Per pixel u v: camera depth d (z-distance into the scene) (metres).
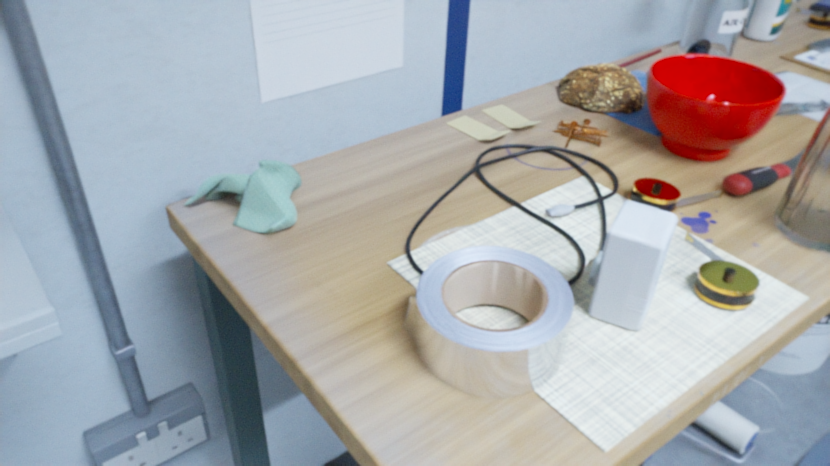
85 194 0.706
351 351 0.537
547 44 1.066
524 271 0.539
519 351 0.472
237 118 0.791
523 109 0.912
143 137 0.732
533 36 1.037
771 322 0.574
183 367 0.928
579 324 0.566
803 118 0.907
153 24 0.681
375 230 0.673
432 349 0.503
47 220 0.712
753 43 1.142
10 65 0.622
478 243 0.656
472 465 0.454
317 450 1.221
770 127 0.883
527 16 1.007
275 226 0.650
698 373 0.524
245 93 0.781
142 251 0.800
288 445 1.160
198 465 1.044
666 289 0.606
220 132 0.786
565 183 0.756
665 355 0.539
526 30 1.021
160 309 0.856
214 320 0.763
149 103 0.718
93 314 0.801
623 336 0.555
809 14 1.259
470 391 0.501
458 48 0.950
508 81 1.052
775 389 1.336
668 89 0.754
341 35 0.821
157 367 0.900
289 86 0.811
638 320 0.550
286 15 0.764
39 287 0.545
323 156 0.793
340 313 0.572
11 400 0.791
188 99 0.742
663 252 0.509
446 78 0.964
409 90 0.934
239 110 0.787
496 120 0.883
